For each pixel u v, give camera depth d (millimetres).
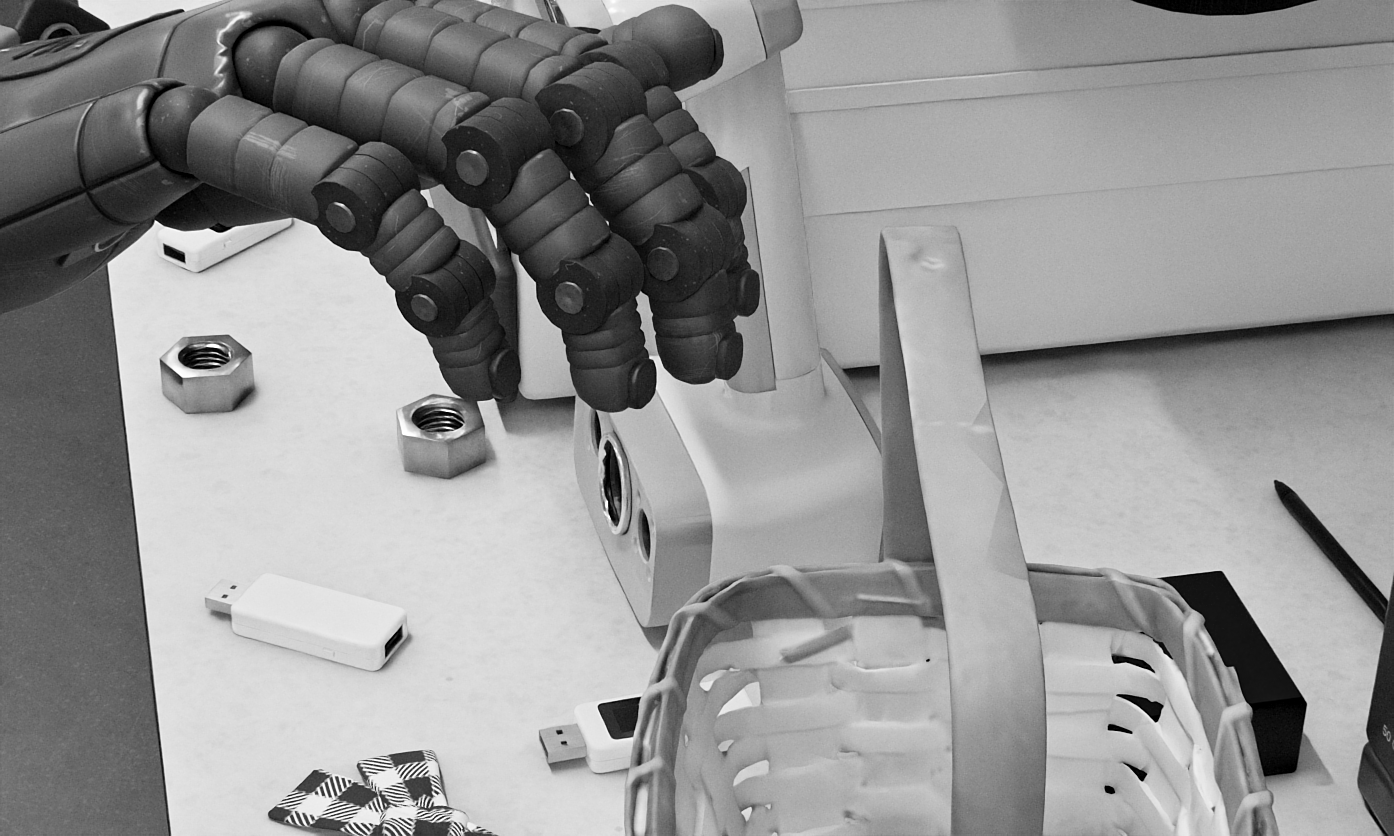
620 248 509
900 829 858
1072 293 1122
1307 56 1085
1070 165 1090
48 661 2461
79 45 543
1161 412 1123
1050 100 1073
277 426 1104
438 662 983
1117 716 834
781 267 966
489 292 503
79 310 2946
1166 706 815
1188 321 1141
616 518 1023
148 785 2328
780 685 836
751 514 973
